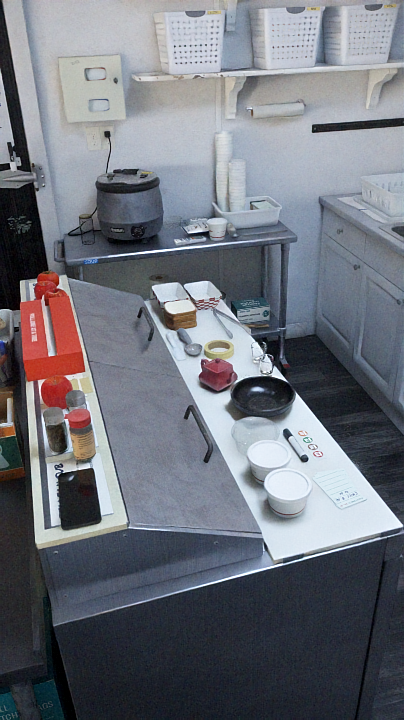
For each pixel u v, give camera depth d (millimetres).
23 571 1239
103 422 1331
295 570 1203
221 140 3020
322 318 3692
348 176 3405
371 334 3068
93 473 1164
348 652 1412
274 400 1646
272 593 1218
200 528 1136
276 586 1210
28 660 1065
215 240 2975
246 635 1263
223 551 1166
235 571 1173
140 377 1624
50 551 1038
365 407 3144
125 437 1328
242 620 1233
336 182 3406
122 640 1155
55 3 2685
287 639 1313
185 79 2726
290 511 1259
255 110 3011
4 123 2835
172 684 1273
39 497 1123
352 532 1234
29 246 3153
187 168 3179
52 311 1708
